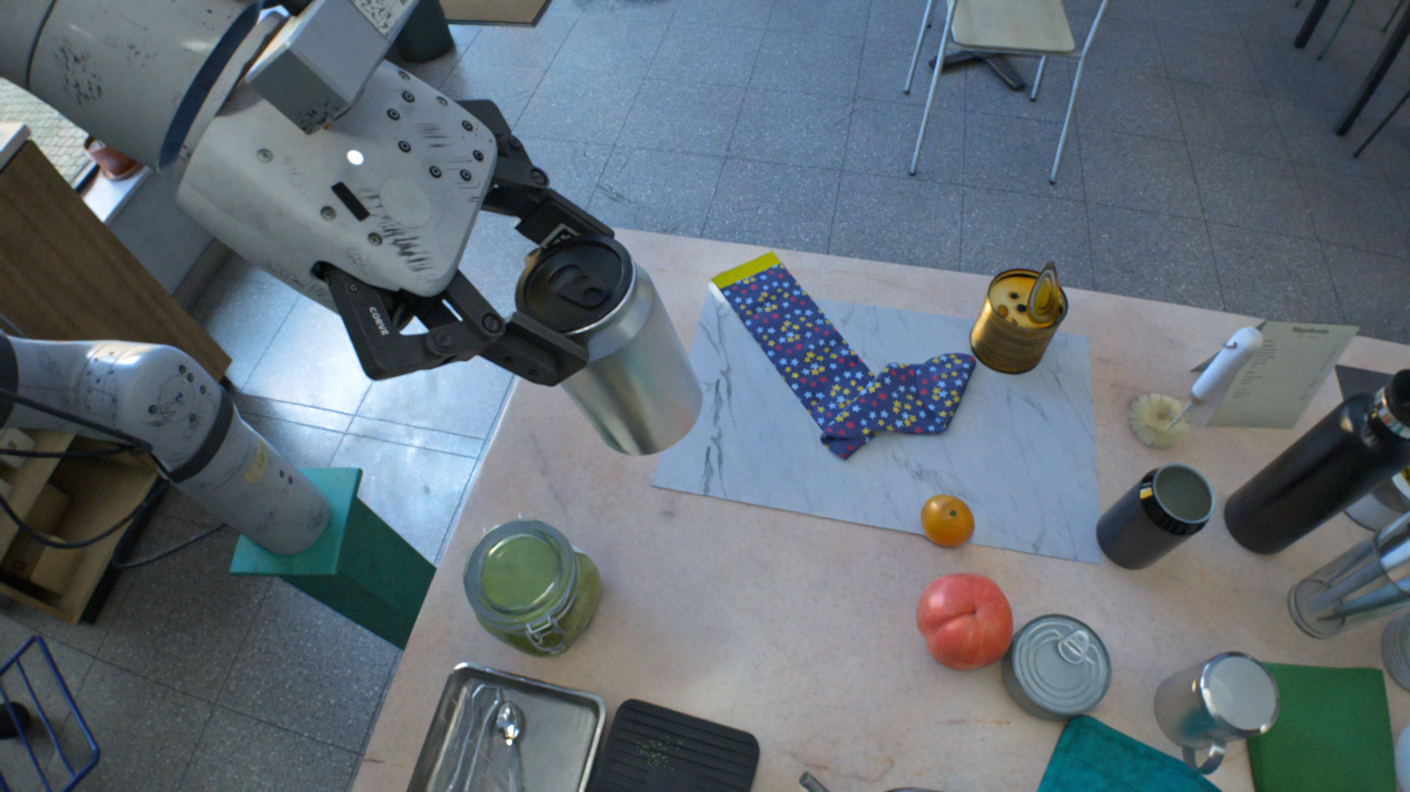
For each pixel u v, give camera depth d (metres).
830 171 2.430
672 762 0.587
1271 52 2.775
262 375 2.072
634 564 0.710
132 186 1.928
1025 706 0.614
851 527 0.721
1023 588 0.681
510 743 0.611
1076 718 0.606
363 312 0.261
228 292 2.258
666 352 0.358
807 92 2.666
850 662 0.652
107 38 0.204
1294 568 0.674
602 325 0.321
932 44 2.810
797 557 0.707
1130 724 0.609
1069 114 2.175
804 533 0.720
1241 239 2.211
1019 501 0.726
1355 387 0.781
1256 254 2.175
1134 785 0.579
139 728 1.537
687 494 0.747
